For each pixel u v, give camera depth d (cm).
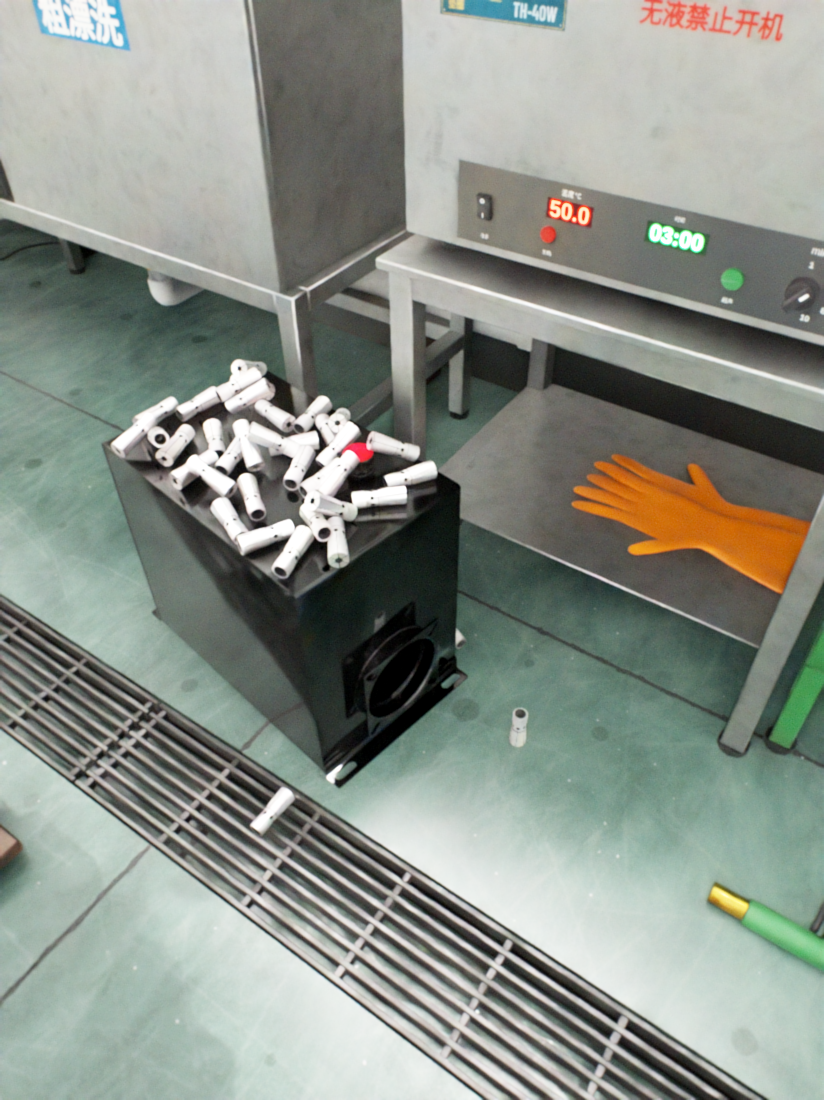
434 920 103.1
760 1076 83.7
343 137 108.5
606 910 95.8
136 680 120.4
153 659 123.1
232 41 91.1
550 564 136.6
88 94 109.0
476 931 94.3
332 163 108.7
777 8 63.2
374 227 121.4
